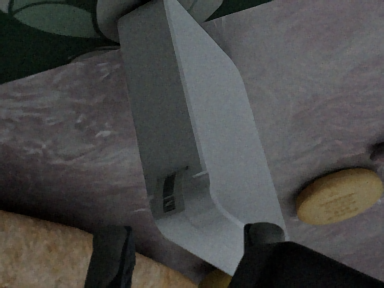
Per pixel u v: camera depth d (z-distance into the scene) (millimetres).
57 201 443
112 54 361
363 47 404
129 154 424
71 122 391
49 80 364
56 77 363
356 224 564
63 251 419
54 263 415
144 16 326
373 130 469
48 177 423
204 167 273
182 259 537
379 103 448
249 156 329
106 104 387
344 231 568
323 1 370
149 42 316
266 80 405
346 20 385
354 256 610
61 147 405
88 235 440
